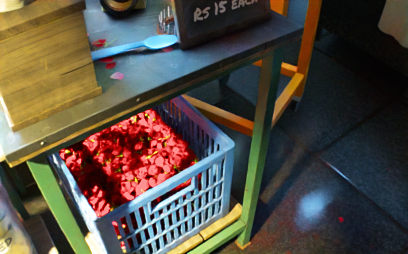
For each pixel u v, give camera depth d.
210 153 0.952
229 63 0.550
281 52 0.652
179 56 0.541
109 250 0.758
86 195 0.888
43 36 0.379
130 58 0.539
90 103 0.463
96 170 0.927
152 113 1.080
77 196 0.755
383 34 1.660
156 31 0.598
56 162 0.921
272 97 0.720
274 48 0.599
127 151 0.918
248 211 0.981
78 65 0.429
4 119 0.440
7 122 0.436
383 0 1.578
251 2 0.594
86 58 0.431
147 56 0.542
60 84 0.428
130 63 0.529
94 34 0.595
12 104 0.399
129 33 0.595
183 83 0.514
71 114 0.447
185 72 0.511
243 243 1.105
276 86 0.706
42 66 0.399
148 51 0.552
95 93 0.469
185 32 0.540
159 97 0.502
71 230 0.576
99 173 0.918
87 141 0.978
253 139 0.813
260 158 0.837
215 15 0.562
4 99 0.389
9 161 0.403
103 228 0.698
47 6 0.378
